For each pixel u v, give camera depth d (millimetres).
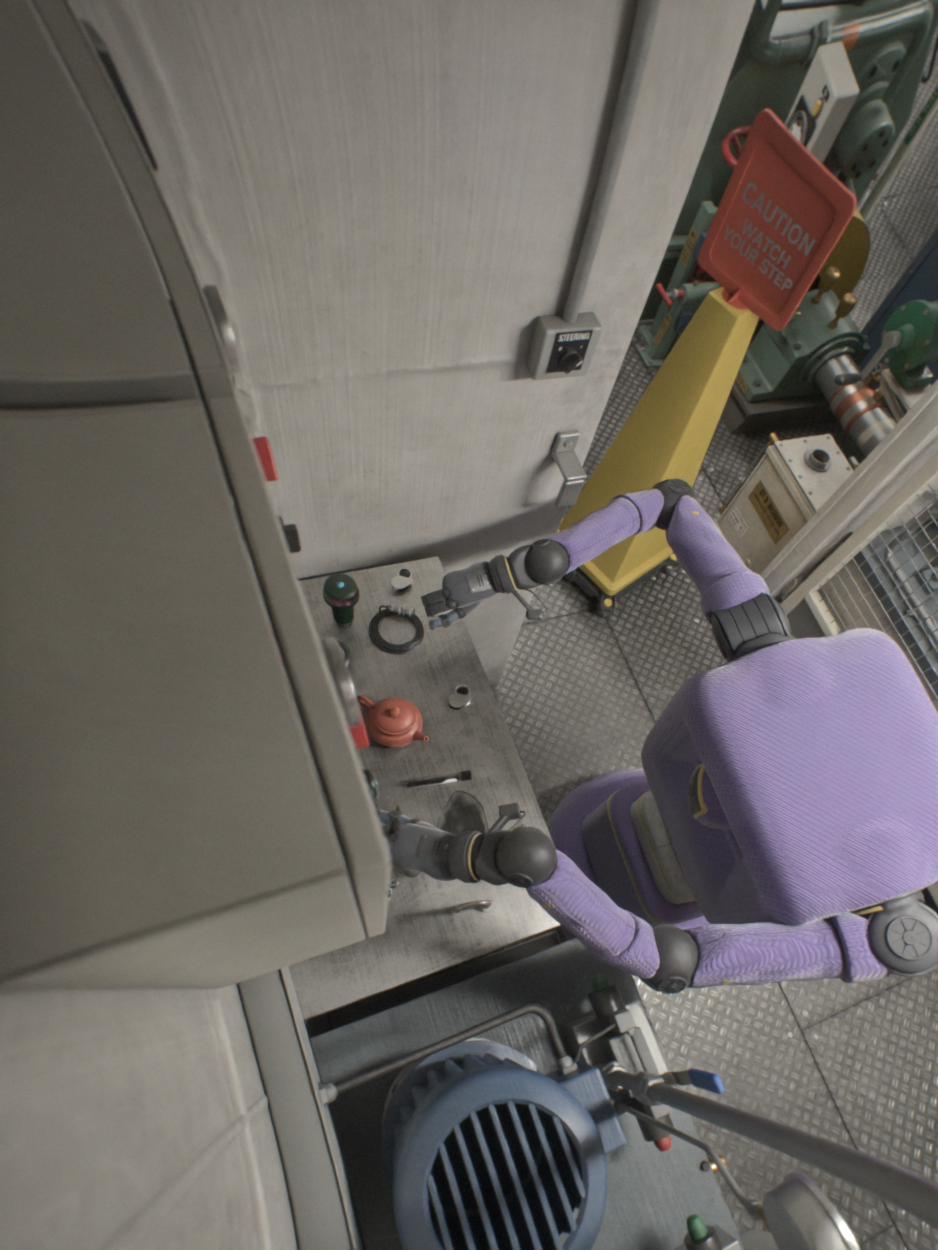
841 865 931
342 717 347
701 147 802
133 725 325
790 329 2606
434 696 1223
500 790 1182
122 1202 359
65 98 457
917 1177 450
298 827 323
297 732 339
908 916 926
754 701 1005
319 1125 730
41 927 288
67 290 410
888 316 2822
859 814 954
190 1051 521
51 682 325
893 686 1021
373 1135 1070
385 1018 1135
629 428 1856
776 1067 1926
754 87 2384
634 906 1639
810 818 950
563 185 779
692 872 1258
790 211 1338
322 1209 704
